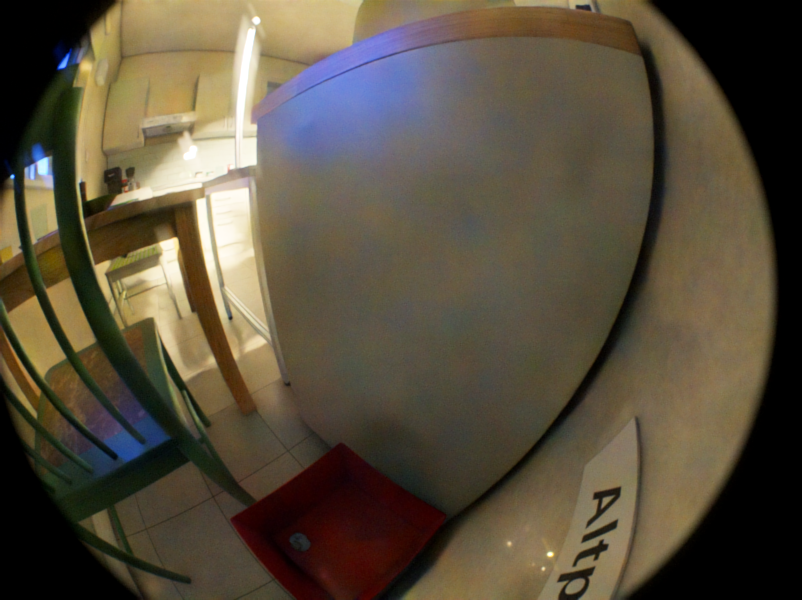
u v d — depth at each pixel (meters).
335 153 0.250
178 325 1.117
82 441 0.099
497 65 0.114
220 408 0.697
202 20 0.767
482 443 0.242
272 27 1.331
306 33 1.602
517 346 0.185
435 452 0.307
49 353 0.222
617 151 0.088
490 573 0.076
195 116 1.483
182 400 0.677
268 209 0.397
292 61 2.251
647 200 0.084
